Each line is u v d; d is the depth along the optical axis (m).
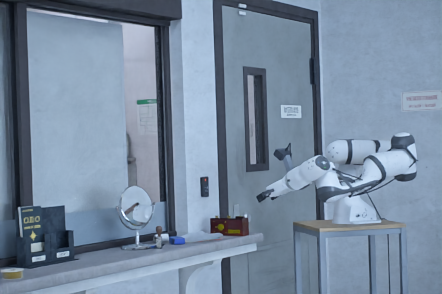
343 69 4.749
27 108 3.040
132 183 5.657
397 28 4.559
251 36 4.201
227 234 3.703
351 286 4.756
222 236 3.685
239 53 4.105
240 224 3.667
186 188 3.718
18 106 3.021
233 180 4.036
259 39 4.264
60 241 3.080
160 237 3.308
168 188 3.740
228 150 4.006
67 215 3.260
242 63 4.126
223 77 3.979
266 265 4.272
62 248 3.029
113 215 3.482
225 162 3.977
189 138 3.742
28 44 3.179
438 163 4.447
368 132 4.672
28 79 3.047
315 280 4.707
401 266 3.696
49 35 3.271
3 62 3.076
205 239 3.521
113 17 3.442
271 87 4.353
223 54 3.990
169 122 3.736
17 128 3.061
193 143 3.766
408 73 4.529
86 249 3.269
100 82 3.508
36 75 3.210
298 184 3.395
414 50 4.507
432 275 4.482
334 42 4.777
